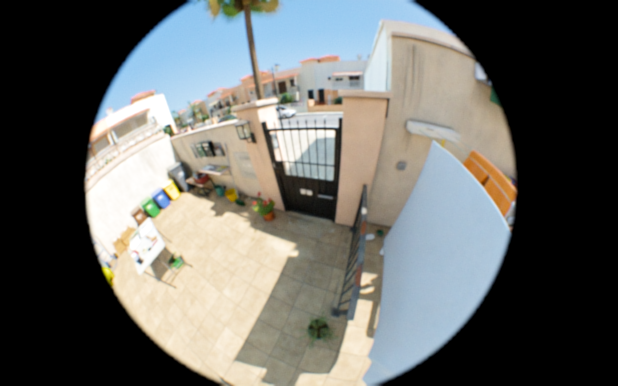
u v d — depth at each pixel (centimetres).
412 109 92.6
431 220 61.2
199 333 83.2
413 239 77.9
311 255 175.5
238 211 263.9
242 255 182.5
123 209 189.5
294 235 206.2
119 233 169.6
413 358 19.3
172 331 71.7
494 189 32.0
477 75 34.9
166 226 236.9
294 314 114.7
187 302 114.5
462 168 39.0
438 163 60.9
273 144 183.6
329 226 212.6
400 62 72.4
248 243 200.0
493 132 51.7
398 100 94.0
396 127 109.6
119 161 170.7
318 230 208.9
